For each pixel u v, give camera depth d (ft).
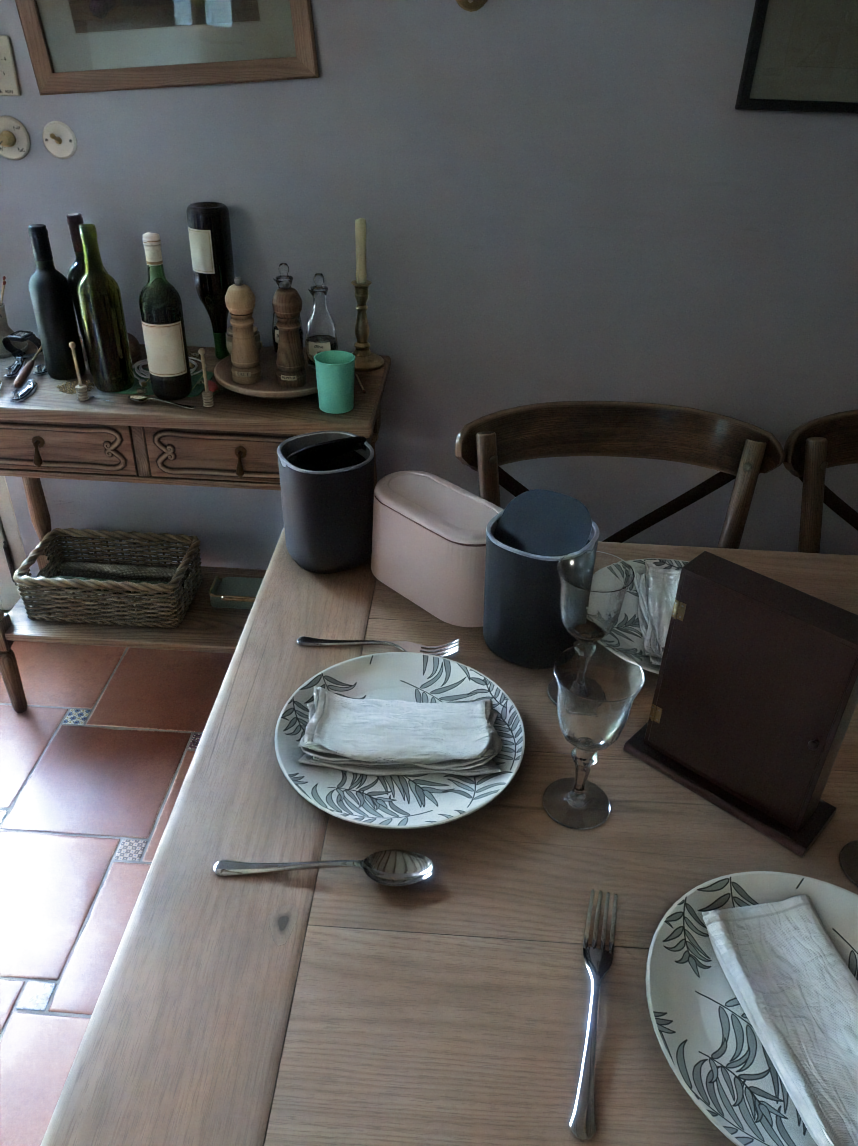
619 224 5.798
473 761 3.022
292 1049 2.253
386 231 5.908
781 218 5.720
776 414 6.447
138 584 6.353
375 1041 2.276
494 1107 2.149
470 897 2.647
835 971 2.394
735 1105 2.130
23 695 6.845
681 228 5.789
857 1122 2.094
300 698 3.270
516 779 3.053
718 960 2.457
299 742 3.113
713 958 2.474
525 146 5.578
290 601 3.904
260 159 5.710
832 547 7.023
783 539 7.010
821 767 2.682
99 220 5.978
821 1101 2.118
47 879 5.626
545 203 5.754
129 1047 2.245
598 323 6.160
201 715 6.936
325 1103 2.146
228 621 6.662
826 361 6.212
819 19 5.104
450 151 5.619
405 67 5.379
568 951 2.507
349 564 4.067
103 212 5.948
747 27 5.165
